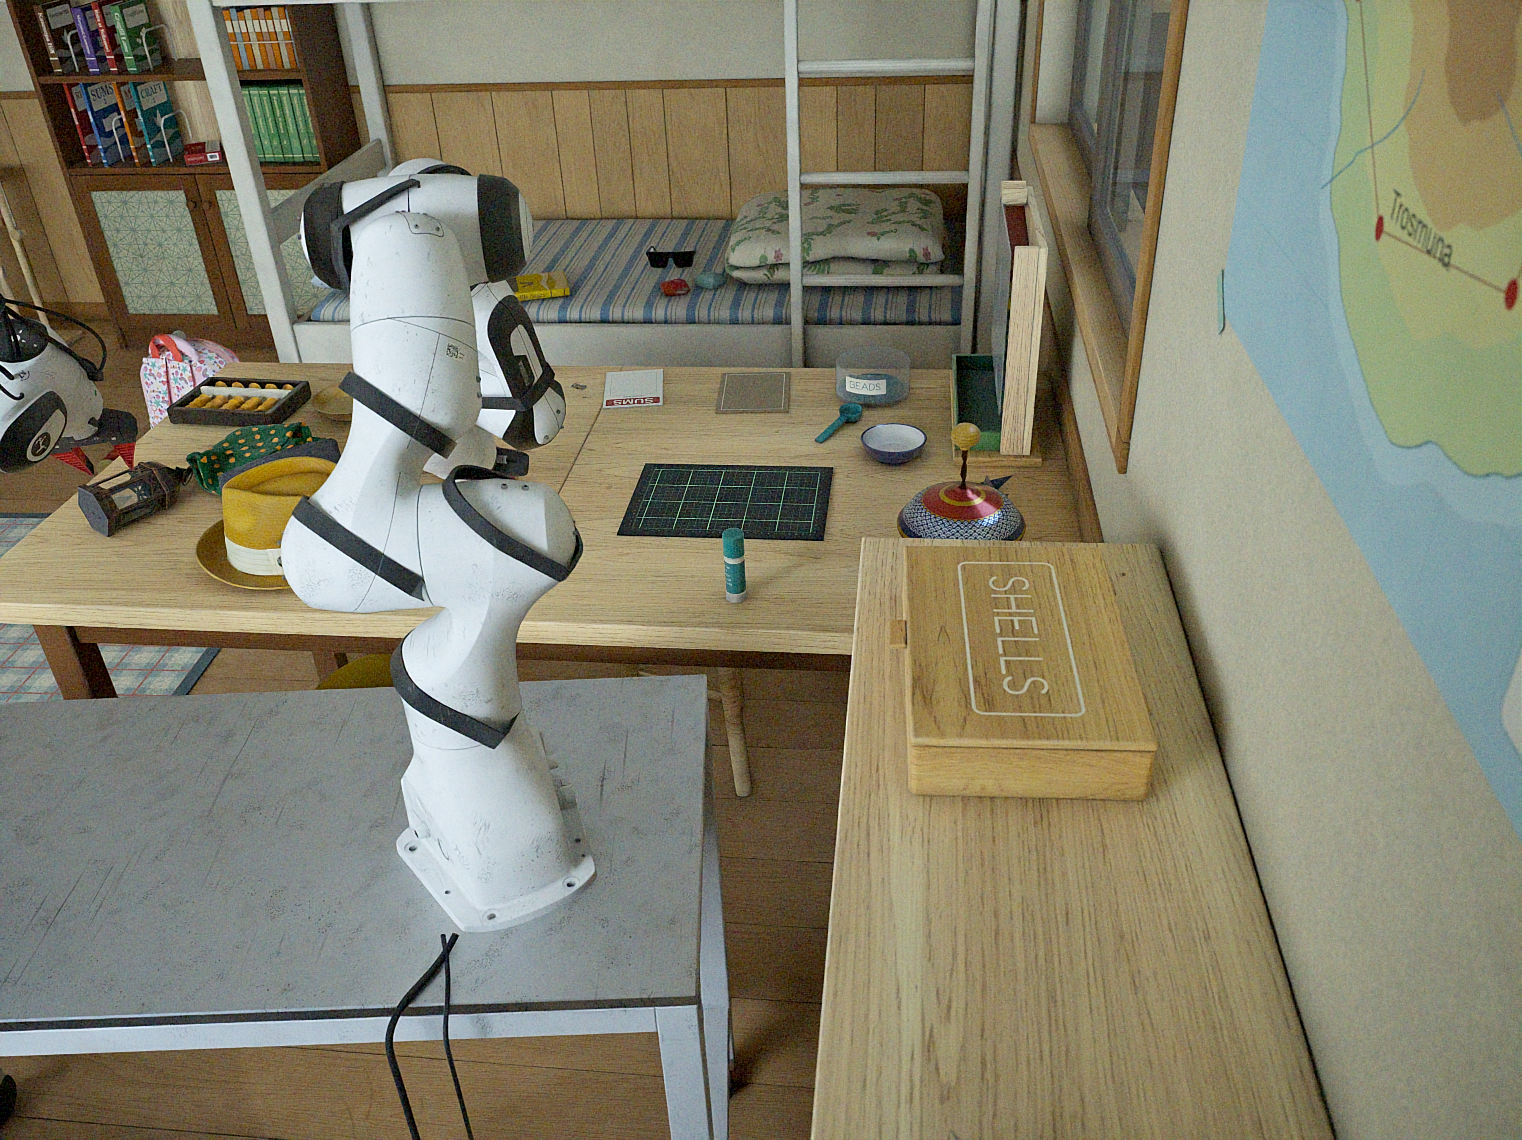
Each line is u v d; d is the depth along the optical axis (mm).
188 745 1423
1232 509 965
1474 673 547
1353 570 702
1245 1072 736
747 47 4017
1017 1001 784
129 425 1707
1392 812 636
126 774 1385
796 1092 1881
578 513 1875
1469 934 547
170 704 1489
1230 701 955
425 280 1094
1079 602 1052
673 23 4004
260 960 1156
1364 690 680
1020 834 906
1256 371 910
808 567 1723
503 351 1435
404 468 1096
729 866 2275
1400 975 621
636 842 1266
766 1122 1841
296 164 4122
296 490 1753
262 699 1490
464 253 1193
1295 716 797
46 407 1509
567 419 2153
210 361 3384
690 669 2781
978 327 3384
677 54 4053
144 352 4505
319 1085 1923
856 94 4052
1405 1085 611
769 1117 1848
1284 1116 711
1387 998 636
